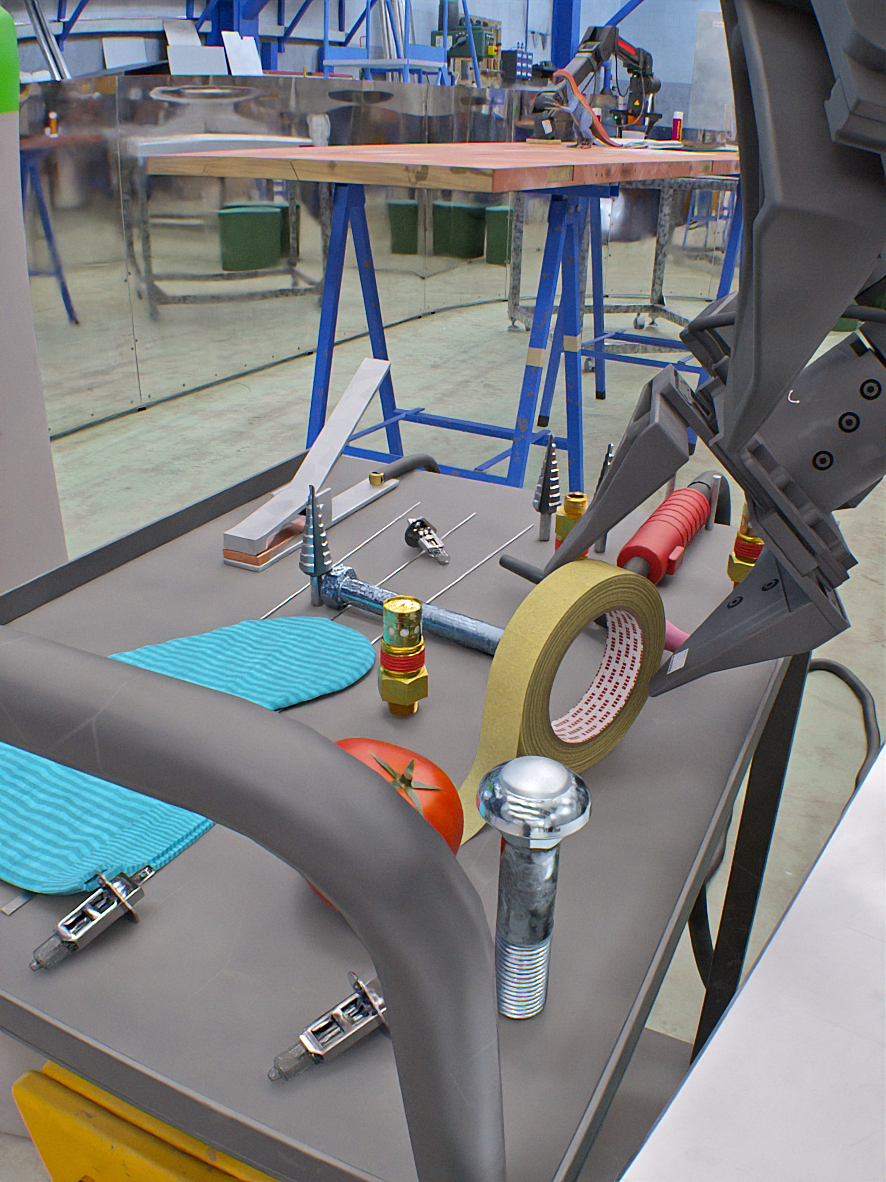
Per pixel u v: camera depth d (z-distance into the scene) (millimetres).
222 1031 318
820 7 146
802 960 334
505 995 321
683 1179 260
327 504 682
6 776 420
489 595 609
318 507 563
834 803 1515
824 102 159
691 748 468
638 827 415
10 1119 935
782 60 161
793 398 413
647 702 503
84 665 185
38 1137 510
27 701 181
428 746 463
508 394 3646
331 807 164
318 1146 282
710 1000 881
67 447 2959
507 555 608
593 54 2885
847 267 162
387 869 165
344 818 164
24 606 569
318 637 544
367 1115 292
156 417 3259
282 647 531
